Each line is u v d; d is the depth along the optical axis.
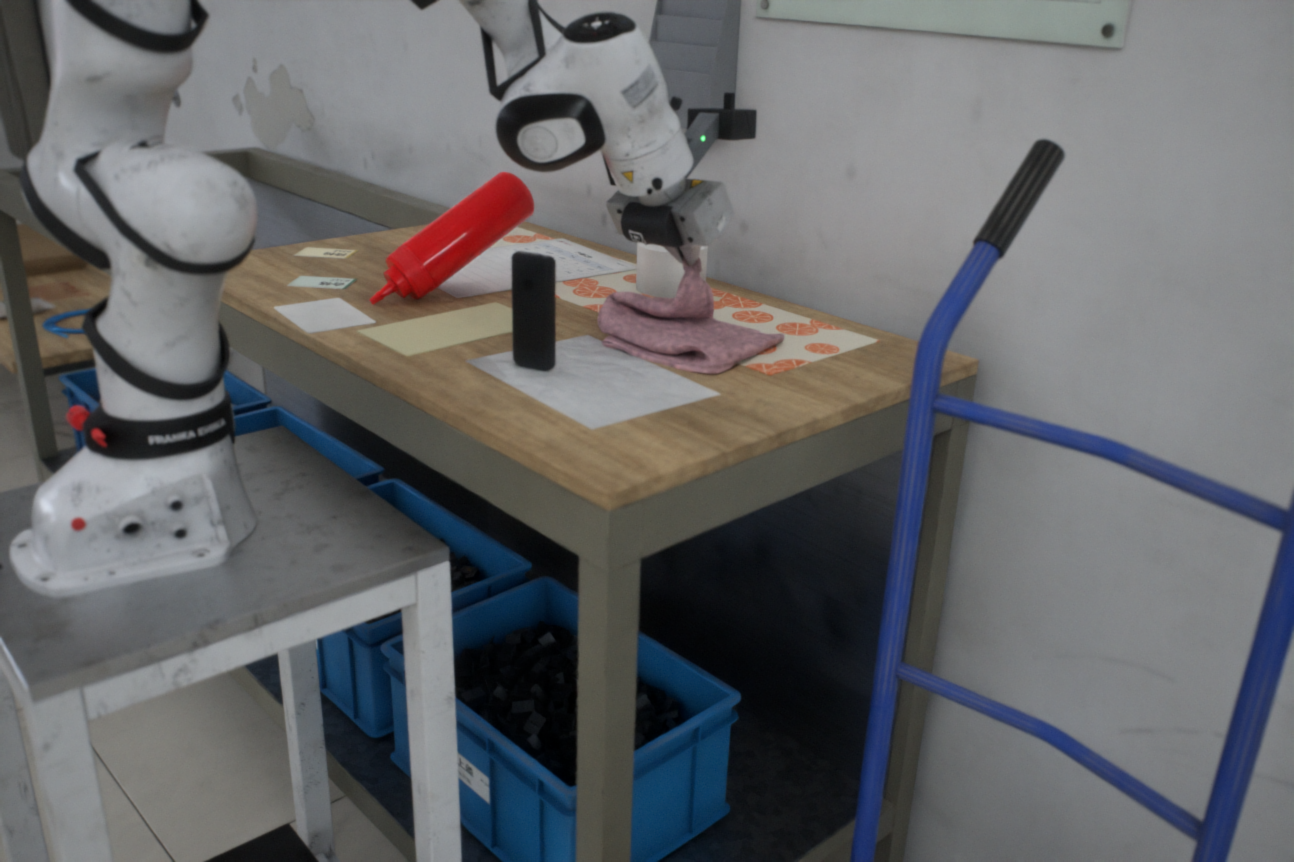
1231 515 1.193
